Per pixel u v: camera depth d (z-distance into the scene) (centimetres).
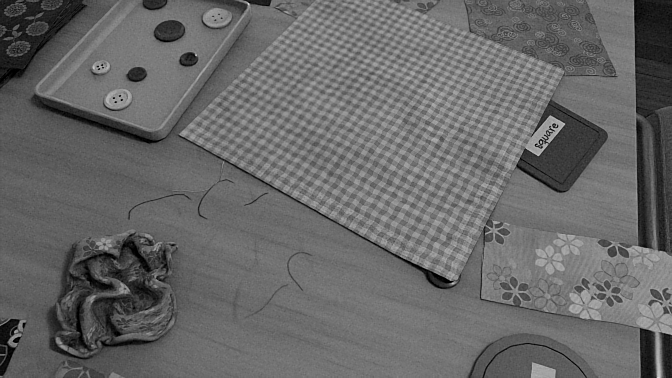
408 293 32.7
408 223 35.4
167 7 47.5
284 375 29.8
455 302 32.5
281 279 33.1
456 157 38.7
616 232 35.5
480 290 32.9
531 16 48.3
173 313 31.4
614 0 50.0
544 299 32.6
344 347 30.8
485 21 47.8
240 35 46.2
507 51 45.4
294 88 42.3
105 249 31.4
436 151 38.9
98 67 42.8
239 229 35.1
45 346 30.5
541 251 34.5
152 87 41.9
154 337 30.2
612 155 39.3
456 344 31.0
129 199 36.3
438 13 48.4
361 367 30.1
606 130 40.7
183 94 39.9
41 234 34.7
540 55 45.3
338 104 41.1
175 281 32.9
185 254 34.0
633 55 45.7
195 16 46.9
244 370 29.9
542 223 35.8
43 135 39.4
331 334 31.2
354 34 46.3
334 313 31.9
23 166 37.8
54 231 34.8
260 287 32.8
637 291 33.0
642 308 32.4
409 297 32.6
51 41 45.4
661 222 68.3
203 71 41.4
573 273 33.6
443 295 32.7
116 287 30.9
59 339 29.5
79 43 43.0
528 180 37.8
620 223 35.9
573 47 46.0
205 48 44.5
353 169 37.8
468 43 45.9
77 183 37.0
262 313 31.9
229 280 33.0
